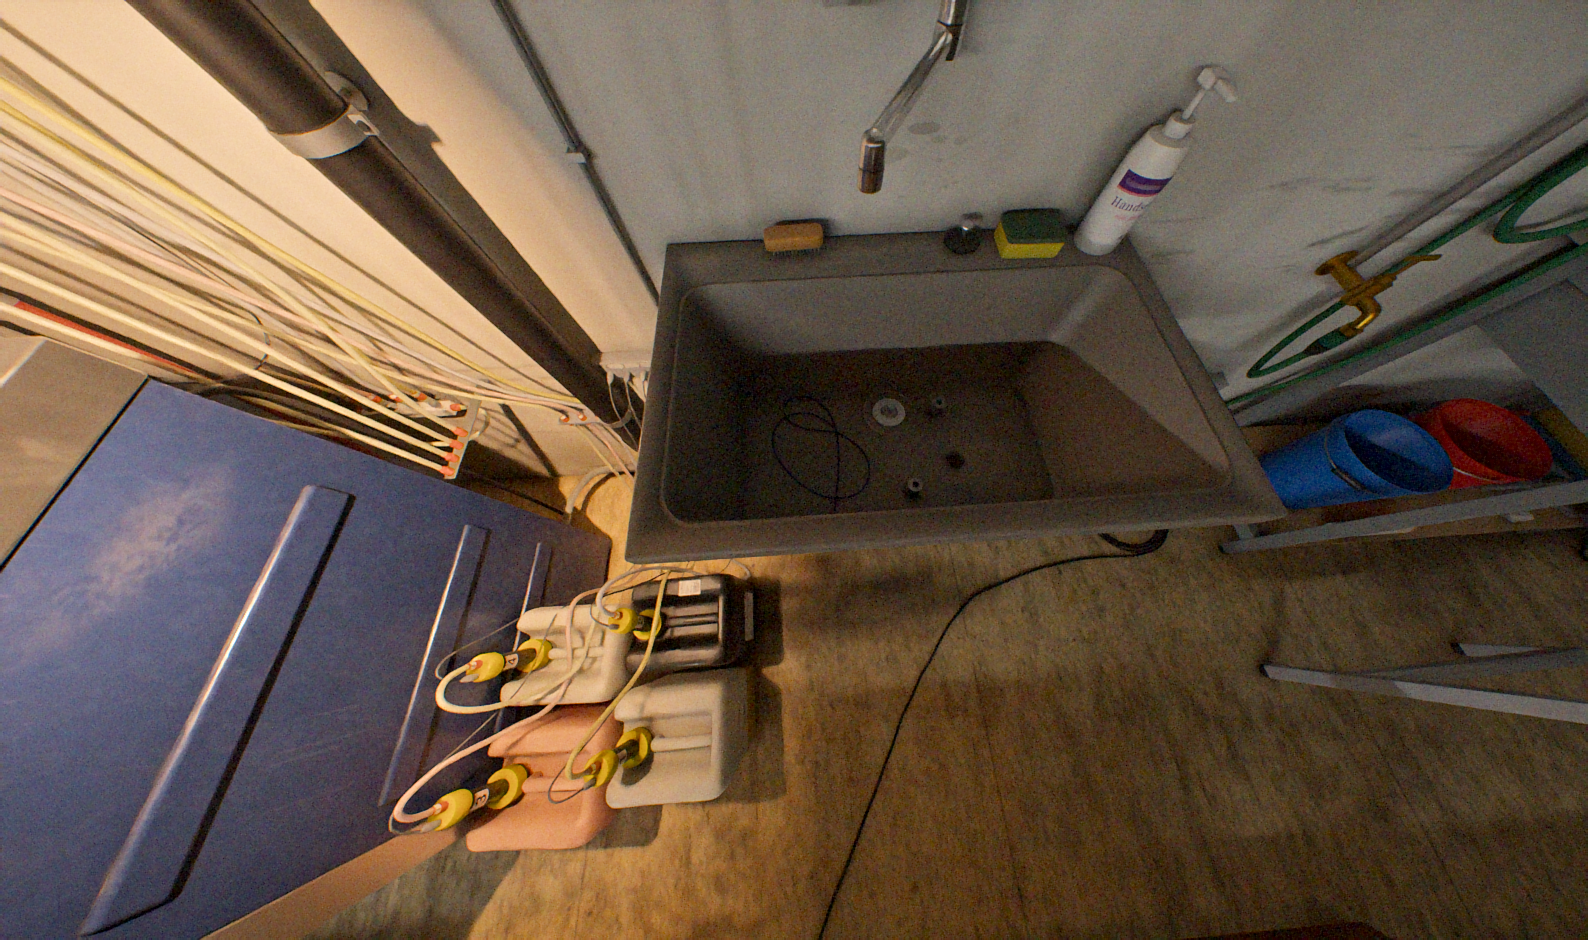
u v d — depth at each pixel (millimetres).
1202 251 647
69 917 338
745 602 1026
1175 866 964
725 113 427
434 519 686
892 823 998
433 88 391
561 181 480
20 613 326
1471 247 678
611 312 685
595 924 923
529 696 723
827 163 481
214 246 449
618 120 426
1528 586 1234
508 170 465
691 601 893
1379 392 1197
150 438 396
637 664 803
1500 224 597
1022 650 1161
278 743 474
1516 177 561
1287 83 436
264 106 324
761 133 447
